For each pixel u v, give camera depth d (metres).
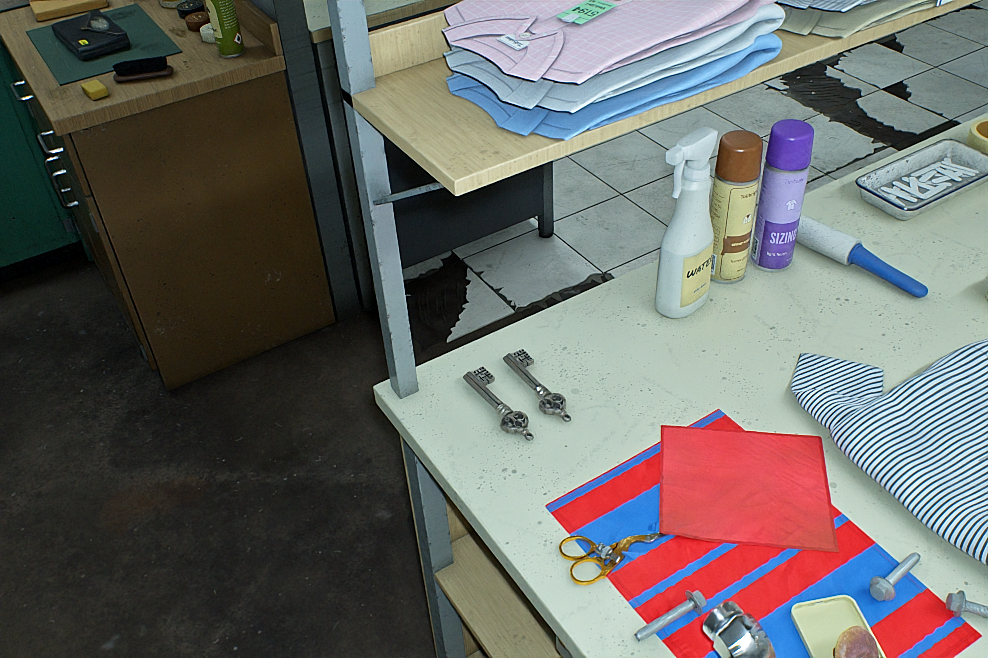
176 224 2.431
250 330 2.734
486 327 2.846
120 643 2.081
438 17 1.056
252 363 2.767
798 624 1.013
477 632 1.470
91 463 2.497
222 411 2.621
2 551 2.291
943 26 4.272
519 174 2.957
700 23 0.931
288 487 2.398
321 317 2.849
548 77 0.894
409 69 1.068
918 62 4.013
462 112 0.982
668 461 1.209
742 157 1.340
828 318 1.408
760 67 1.026
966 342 1.352
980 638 1.002
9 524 2.354
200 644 2.069
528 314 2.881
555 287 2.965
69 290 3.089
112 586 2.197
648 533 1.124
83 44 2.345
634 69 0.933
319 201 2.621
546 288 2.964
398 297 1.219
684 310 1.417
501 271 3.043
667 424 1.261
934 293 1.439
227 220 2.503
